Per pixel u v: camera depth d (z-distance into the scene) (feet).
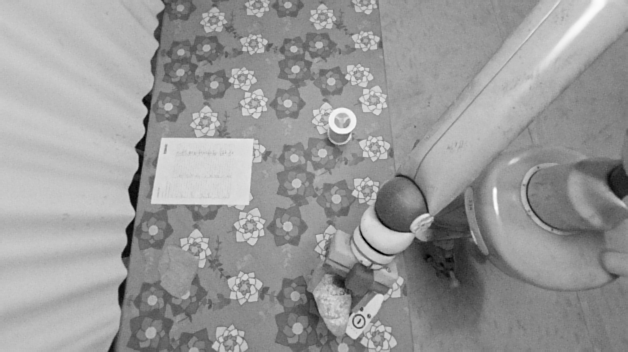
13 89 1.413
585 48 0.674
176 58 2.595
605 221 1.391
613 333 4.016
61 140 1.643
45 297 1.489
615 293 4.152
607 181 1.345
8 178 1.392
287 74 2.544
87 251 1.812
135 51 2.365
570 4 0.672
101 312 1.897
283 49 2.612
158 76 2.547
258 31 2.665
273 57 2.591
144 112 2.423
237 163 2.329
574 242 1.719
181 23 2.695
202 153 2.353
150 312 2.043
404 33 5.351
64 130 1.675
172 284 2.064
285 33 2.658
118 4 2.114
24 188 1.452
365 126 2.408
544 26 0.705
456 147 0.823
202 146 2.369
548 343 3.989
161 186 2.283
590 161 1.491
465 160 0.820
